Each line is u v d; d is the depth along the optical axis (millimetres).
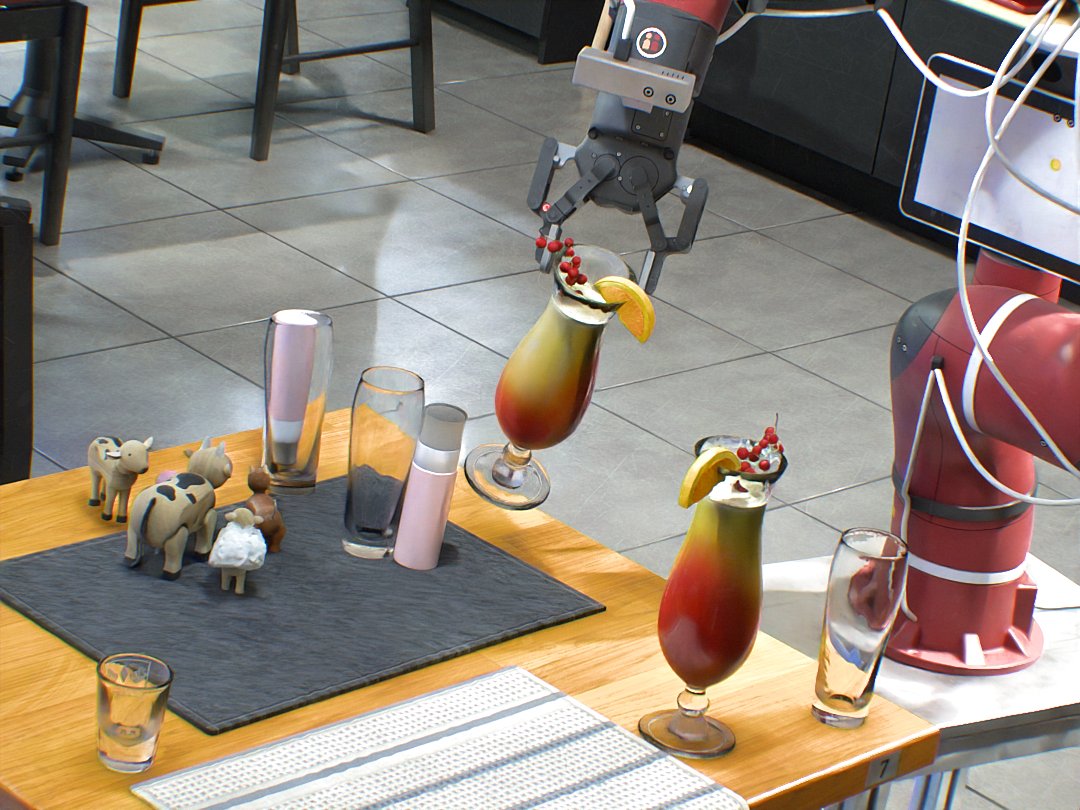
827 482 4930
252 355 5050
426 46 6205
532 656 2497
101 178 5741
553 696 2432
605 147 2525
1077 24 2650
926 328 2905
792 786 2364
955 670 3025
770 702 2486
